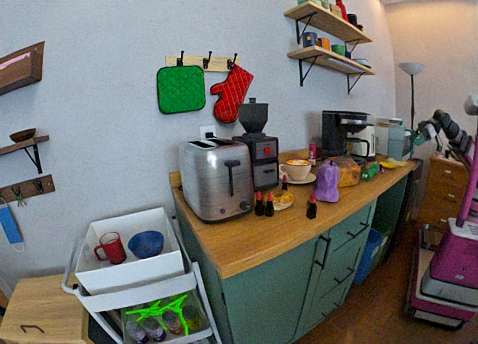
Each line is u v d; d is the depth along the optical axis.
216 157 0.454
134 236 0.632
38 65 0.357
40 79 0.393
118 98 0.602
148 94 0.658
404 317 0.748
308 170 0.733
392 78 1.669
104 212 0.665
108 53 0.528
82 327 0.336
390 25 1.473
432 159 1.234
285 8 0.835
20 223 0.440
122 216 0.640
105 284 0.381
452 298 0.503
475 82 0.837
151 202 0.765
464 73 0.921
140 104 0.653
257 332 0.545
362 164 0.878
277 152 0.681
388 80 1.611
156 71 0.647
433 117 0.563
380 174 0.793
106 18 0.470
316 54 0.838
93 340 0.375
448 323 0.482
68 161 0.548
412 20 1.200
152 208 0.773
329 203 0.571
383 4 1.395
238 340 0.493
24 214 0.452
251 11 0.755
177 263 0.479
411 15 1.177
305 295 0.616
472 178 0.478
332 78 1.132
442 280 0.568
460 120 1.123
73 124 0.530
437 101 1.320
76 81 0.493
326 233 0.547
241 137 0.693
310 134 1.132
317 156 1.155
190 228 0.563
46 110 0.451
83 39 0.452
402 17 1.288
